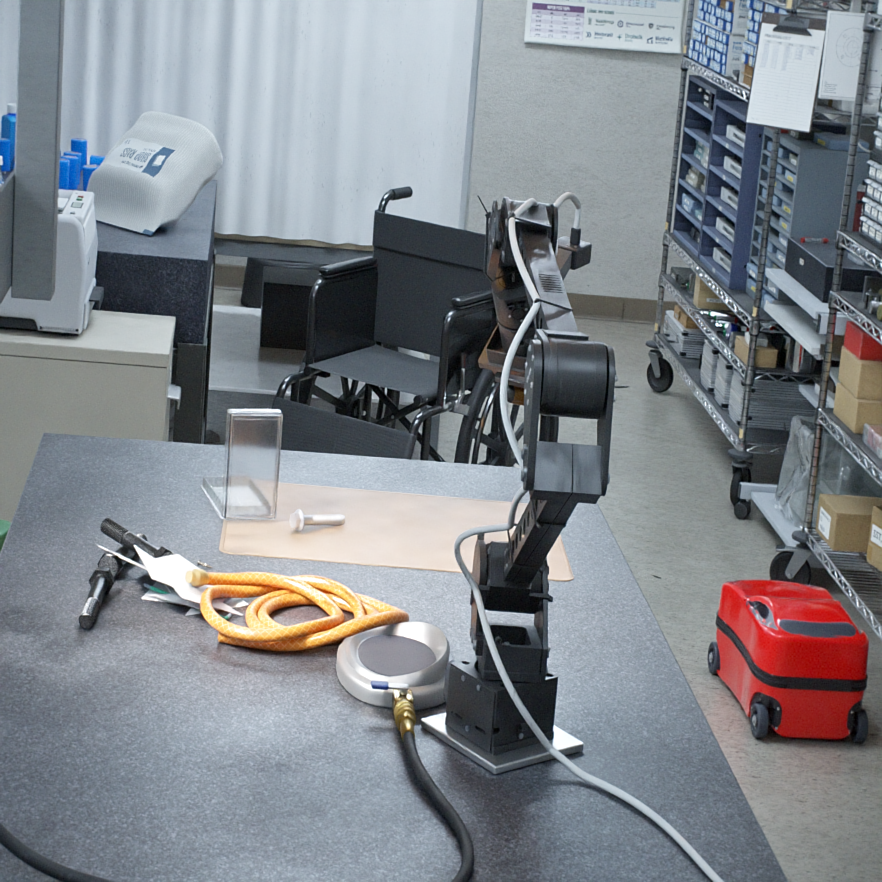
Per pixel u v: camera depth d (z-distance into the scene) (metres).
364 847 2.069
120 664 2.449
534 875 2.049
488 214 2.406
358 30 6.500
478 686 2.292
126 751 2.226
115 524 2.781
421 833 2.110
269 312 7.332
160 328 5.073
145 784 2.155
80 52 6.434
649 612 2.801
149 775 2.176
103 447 3.273
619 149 9.446
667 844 2.145
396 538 2.983
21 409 4.841
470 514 3.126
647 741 2.389
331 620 2.550
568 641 2.666
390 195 6.291
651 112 9.422
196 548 2.863
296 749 2.271
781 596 5.345
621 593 2.862
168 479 3.148
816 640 5.066
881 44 5.841
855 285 6.204
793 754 5.055
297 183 6.579
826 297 6.204
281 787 2.178
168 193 5.465
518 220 2.312
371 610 2.638
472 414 5.879
